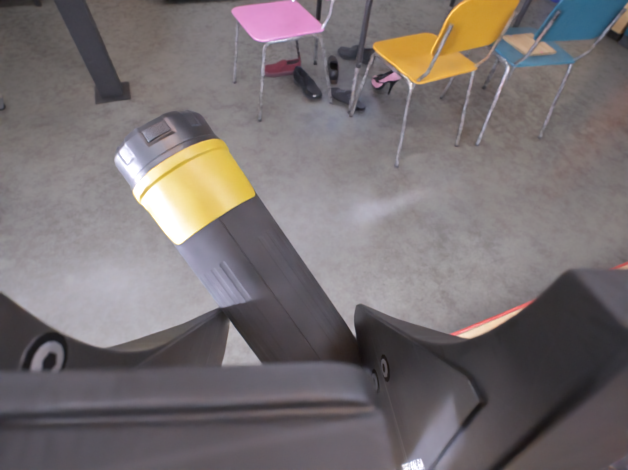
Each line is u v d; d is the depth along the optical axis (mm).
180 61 2373
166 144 115
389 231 1616
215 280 122
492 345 54
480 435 58
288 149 1910
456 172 1890
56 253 1431
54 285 1348
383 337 107
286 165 1833
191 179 116
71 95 2068
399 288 1441
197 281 1399
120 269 1407
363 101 2234
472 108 2269
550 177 1917
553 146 2085
